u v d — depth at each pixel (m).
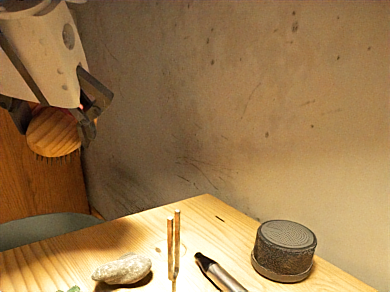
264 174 0.515
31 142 0.360
